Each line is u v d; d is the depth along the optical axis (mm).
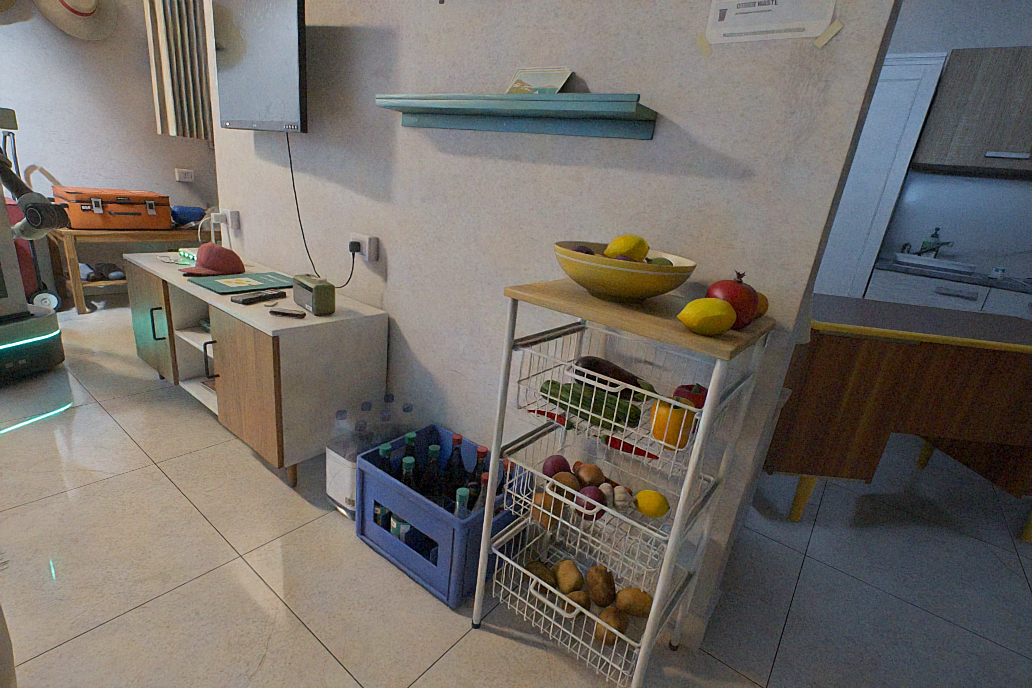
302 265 1951
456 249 1431
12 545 1246
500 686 1051
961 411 1587
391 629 1149
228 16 1729
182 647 1048
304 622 1139
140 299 1973
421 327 1589
